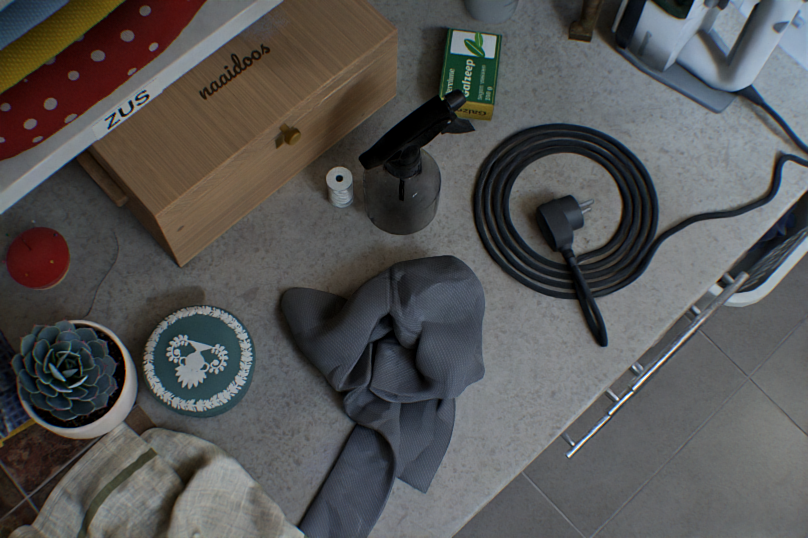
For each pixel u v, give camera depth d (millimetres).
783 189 1083
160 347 965
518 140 1098
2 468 968
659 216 1070
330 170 1035
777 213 1073
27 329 1018
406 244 1055
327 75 973
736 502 1868
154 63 608
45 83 571
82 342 939
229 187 986
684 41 1082
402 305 961
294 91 967
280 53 981
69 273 1039
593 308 1016
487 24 1148
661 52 1086
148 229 1044
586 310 1022
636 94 1120
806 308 2001
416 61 1130
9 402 980
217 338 967
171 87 967
